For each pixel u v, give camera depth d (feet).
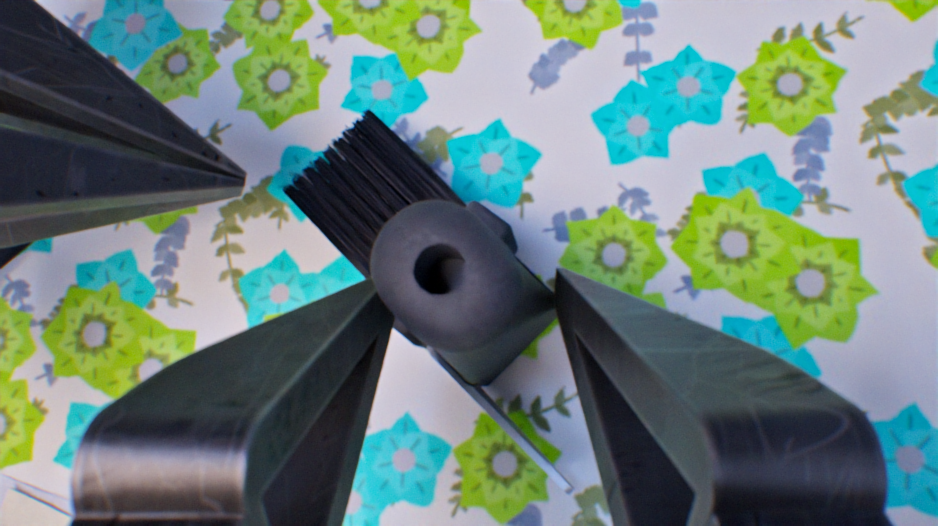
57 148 0.413
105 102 0.435
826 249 0.555
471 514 0.551
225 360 0.294
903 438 0.524
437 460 0.562
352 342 0.363
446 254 0.402
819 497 0.231
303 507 0.343
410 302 0.371
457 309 0.364
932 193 0.553
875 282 0.546
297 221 0.614
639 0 0.612
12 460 0.605
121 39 0.669
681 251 0.568
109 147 0.496
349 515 0.562
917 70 0.572
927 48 0.574
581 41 0.612
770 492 0.230
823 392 0.254
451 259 0.417
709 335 0.321
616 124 0.595
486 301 0.364
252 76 0.645
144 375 0.605
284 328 0.339
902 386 0.530
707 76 0.592
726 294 0.558
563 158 0.595
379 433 0.571
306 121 0.630
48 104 0.432
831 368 0.539
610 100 0.599
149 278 0.621
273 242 0.613
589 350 0.390
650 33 0.606
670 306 0.562
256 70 0.645
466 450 0.560
